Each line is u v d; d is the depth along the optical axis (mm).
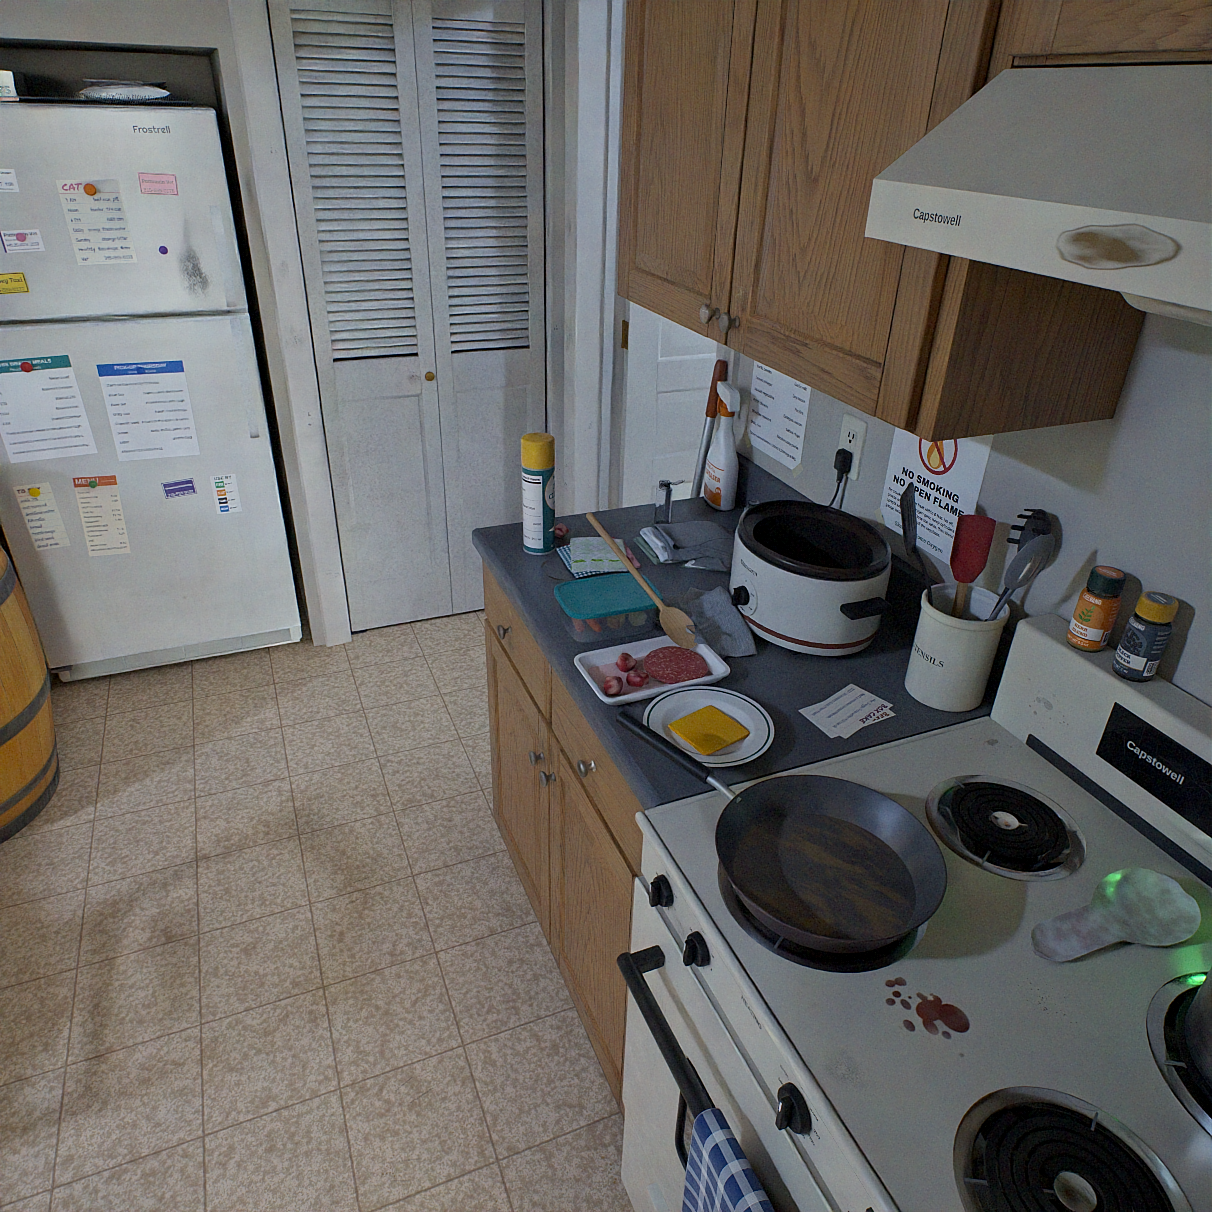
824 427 1736
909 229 828
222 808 2431
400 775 2570
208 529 2769
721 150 1340
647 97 1510
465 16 2469
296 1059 1808
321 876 2231
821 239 1147
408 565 3194
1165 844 1104
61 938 2047
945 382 1020
